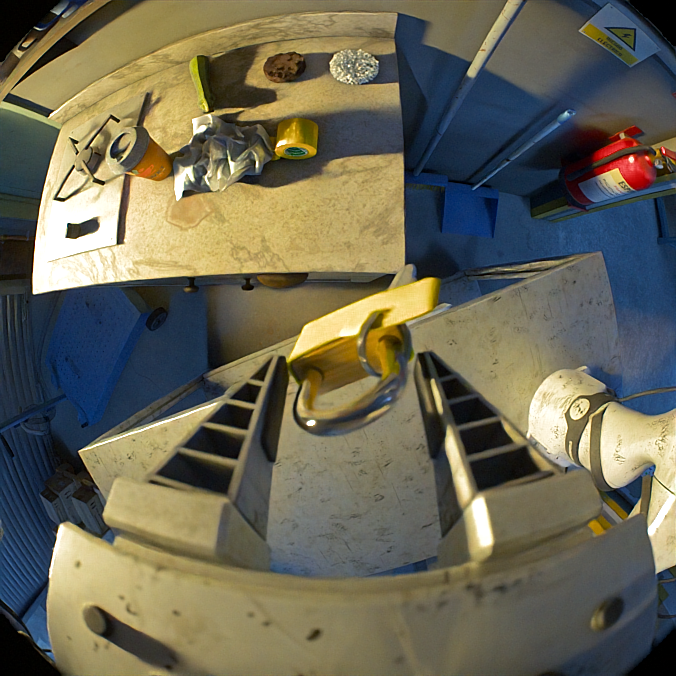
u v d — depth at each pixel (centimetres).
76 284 44.2
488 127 68.3
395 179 41.0
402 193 41.3
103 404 132.1
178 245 43.0
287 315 134.7
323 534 52.6
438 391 7.8
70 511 126.6
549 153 73.6
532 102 49.2
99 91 34.1
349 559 53.7
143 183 41.4
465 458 5.8
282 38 35.9
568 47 23.8
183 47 31.9
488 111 59.6
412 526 52.0
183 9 21.4
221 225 42.5
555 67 32.3
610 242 124.0
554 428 41.0
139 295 127.2
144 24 21.0
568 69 30.7
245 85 38.5
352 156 40.6
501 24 22.5
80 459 153.3
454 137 78.9
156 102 38.7
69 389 125.6
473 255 128.8
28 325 136.2
